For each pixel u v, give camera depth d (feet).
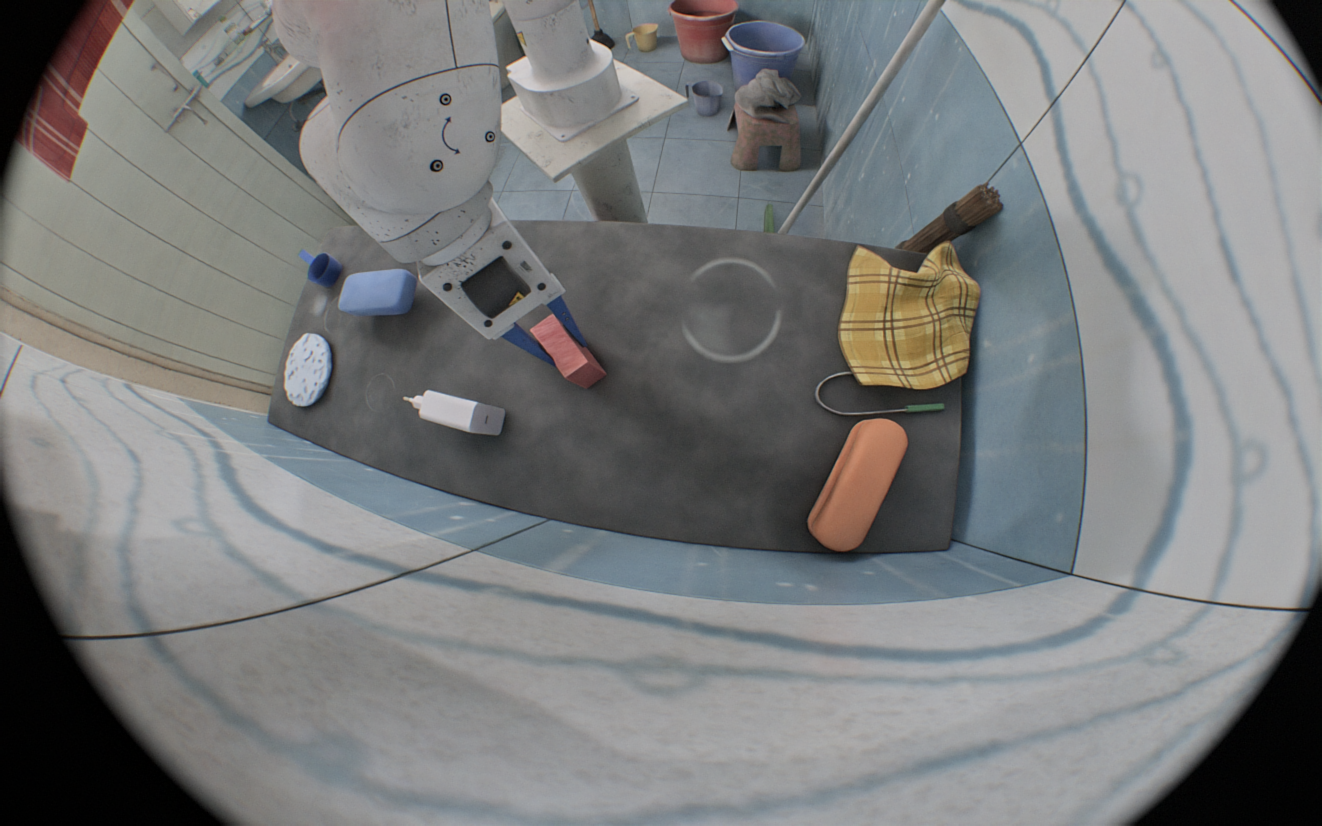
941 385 1.231
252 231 2.881
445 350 1.399
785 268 1.401
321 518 0.607
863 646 0.468
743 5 4.817
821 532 1.009
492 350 1.384
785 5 4.681
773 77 3.641
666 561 0.934
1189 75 0.236
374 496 0.920
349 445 1.307
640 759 0.216
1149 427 0.495
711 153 4.649
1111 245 0.652
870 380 1.201
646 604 0.632
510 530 0.977
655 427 1.265
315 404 1.373
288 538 0.449
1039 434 0.904
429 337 1.421
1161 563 0.335
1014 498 0.948
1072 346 0.812
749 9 4.879
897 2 1.790
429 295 1.479
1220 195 0.271
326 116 0.389
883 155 2.423
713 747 0.242
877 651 0.444
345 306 1.308
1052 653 0.297
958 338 1.239
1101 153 0.631
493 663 0.342
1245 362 0.241
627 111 1.584
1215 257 0.317
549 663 0.374
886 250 1.398
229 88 2.250
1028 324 1.026
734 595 0.721
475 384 1.350
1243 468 0.203
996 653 0.356
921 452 1.171
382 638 0.309
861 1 2.477
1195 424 0.360
